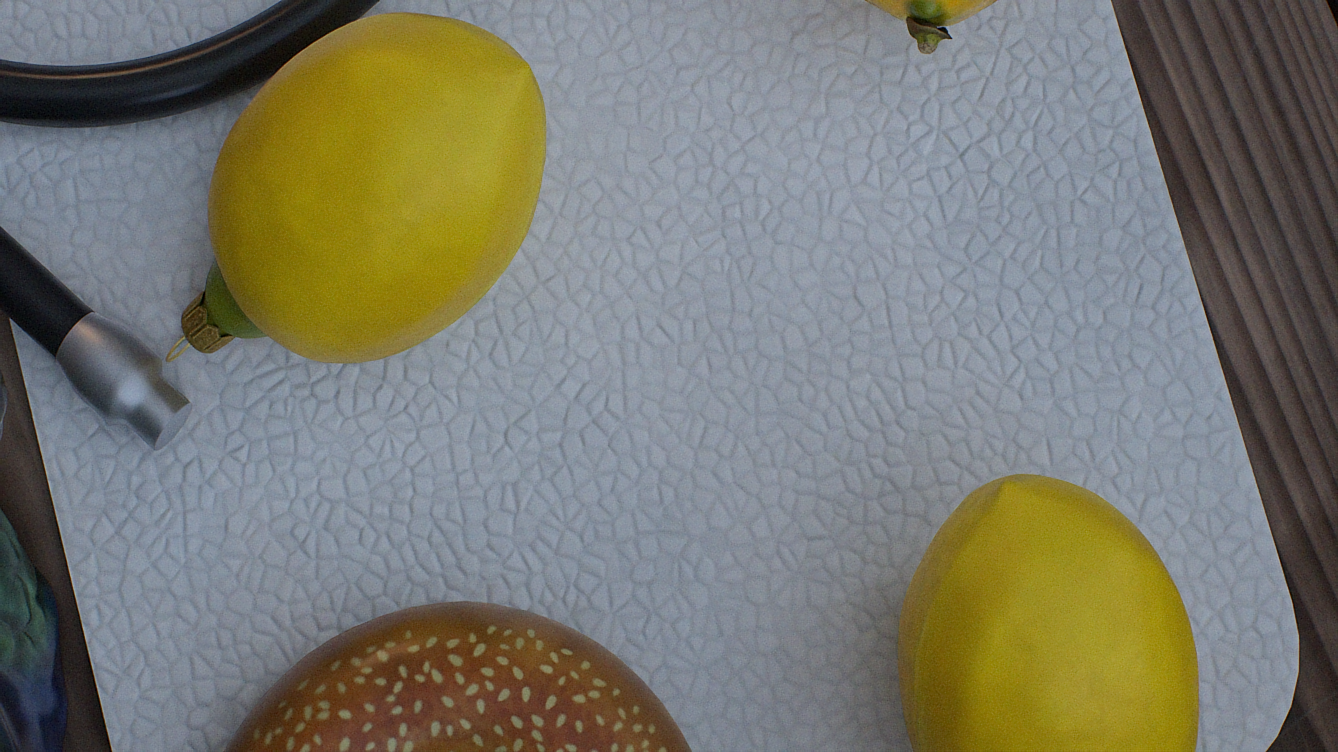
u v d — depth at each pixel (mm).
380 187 468
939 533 473
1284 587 518
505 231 481
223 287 505
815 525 520
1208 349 524
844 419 523
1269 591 517
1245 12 537
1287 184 532
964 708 460
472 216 474
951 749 466
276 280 482
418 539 521
